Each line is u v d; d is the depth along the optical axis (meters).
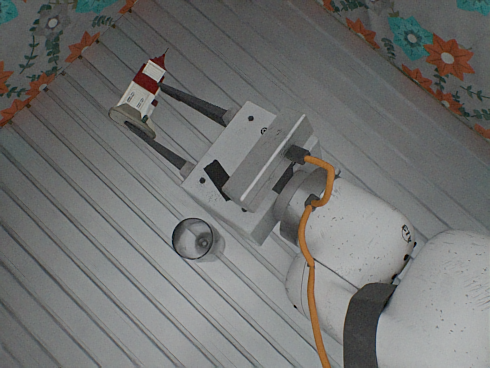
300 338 0.693
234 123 0.417
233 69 0.783
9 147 0.751
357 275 0.327
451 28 0.620
